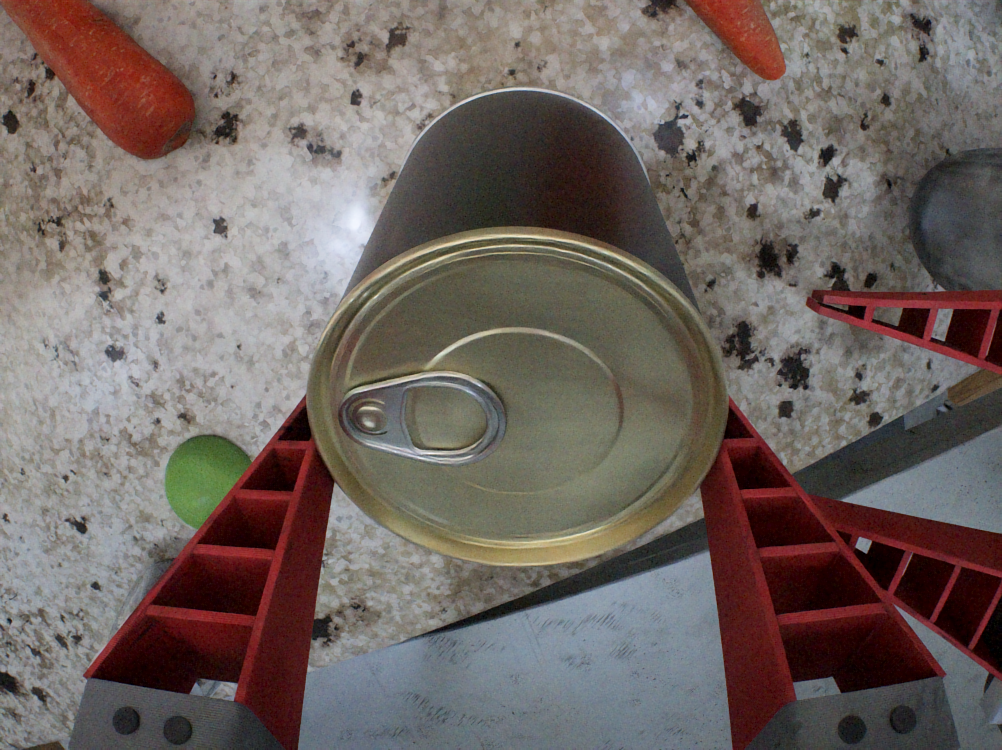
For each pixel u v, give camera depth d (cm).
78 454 34.3
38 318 31.9
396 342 12.3
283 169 30.2
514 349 12.3
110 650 9.5
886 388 34.1
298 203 30.7
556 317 11.9
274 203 30.7
